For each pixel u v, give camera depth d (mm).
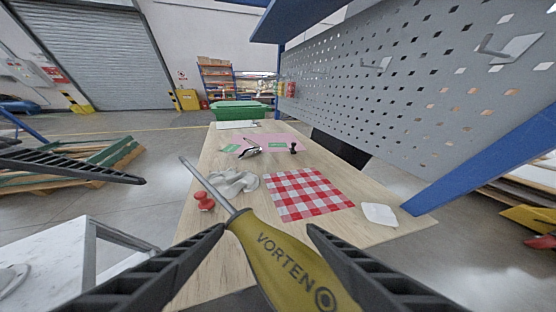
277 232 87
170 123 3287
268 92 5110
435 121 271
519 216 991
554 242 782
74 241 405
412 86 294
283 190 406
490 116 213
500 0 189
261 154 613
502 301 651
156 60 4227
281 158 582
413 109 300
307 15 477
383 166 1719
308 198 379
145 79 4455
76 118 3819
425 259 805
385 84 342
